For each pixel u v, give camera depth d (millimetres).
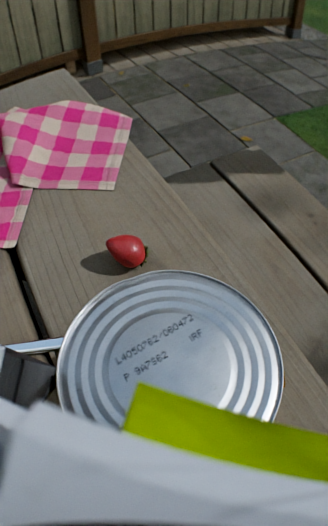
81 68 2073
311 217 693
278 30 2567
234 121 1658
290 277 613
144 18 1881
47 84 440
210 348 120
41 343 222
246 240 661
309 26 2740
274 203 715
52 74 459
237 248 651
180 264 264
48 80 448
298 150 1534
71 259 269
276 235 685
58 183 316
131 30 1910
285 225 681
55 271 263
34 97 420
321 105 1795
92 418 107
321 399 204
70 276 260
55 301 248
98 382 114
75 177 320
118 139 351
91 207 299
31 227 288
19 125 328
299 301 585
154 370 116
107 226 287
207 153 1508
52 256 271
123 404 110
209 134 1591
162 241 277
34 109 345
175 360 118
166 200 302
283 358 221
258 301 246
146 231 283
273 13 2222
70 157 337
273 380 113
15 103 415
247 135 1592
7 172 328
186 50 2205
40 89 433
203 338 123
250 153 809
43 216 295
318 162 1485
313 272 623
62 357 120
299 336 549
